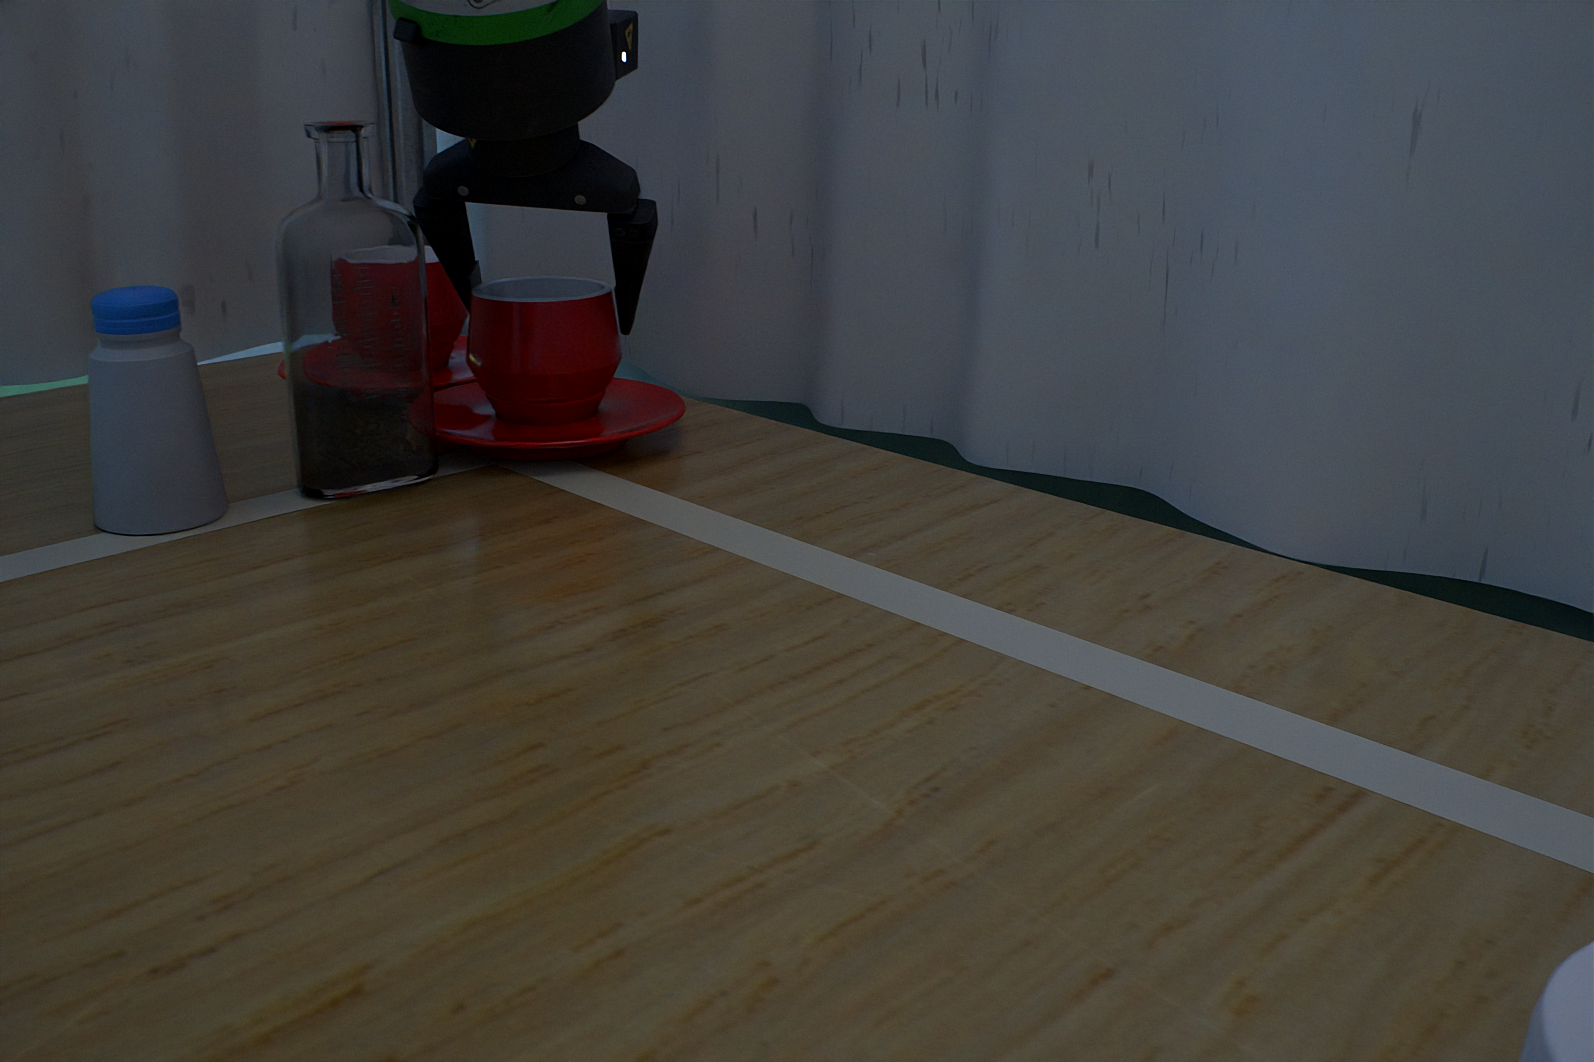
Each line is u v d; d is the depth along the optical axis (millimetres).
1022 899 422
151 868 433
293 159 1089
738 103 900
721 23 888
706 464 824
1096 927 409
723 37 890
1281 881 431
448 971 389
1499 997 378
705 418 917
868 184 845
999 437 815
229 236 1066
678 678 561
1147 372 767
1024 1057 358
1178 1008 376
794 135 900
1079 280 768
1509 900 421
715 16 889
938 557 687
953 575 665
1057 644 593
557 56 701
